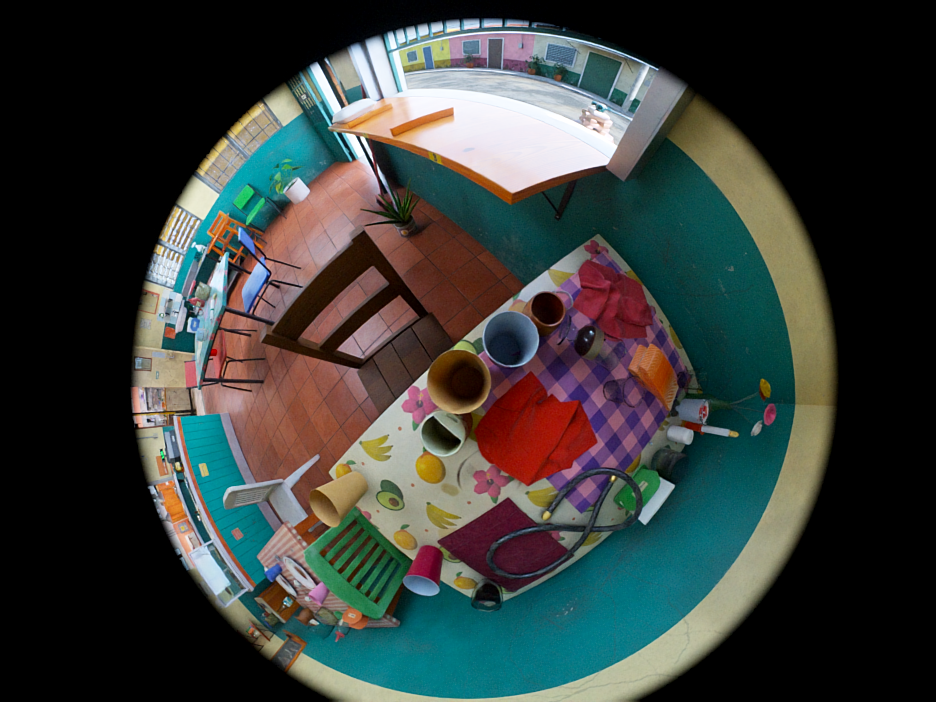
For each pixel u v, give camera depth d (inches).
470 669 6.00
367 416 45.62
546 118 9.58
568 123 9.58
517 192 9.05
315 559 14.10
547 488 16.10
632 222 13.76
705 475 11.33
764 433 6.14
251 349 46.34
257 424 45.28
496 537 15.75
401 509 15.99
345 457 16.16
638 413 16.29
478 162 9.08
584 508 15.96
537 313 16.19
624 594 8.34
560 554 15.62
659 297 17.62
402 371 28.29
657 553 9.68
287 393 45.77
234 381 31.68
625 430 16.23
